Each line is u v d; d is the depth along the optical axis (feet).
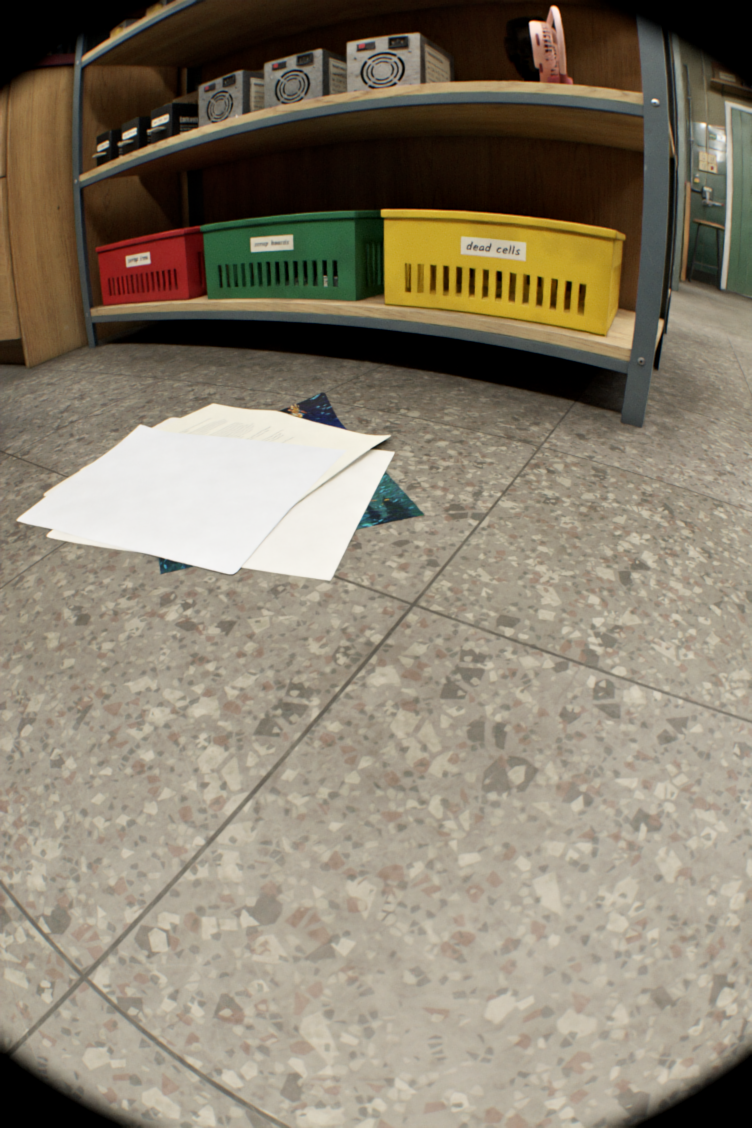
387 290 2.425
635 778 0.830
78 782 0.819
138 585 1.274
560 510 1.539
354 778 0.863
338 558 1.352
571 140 2.386
